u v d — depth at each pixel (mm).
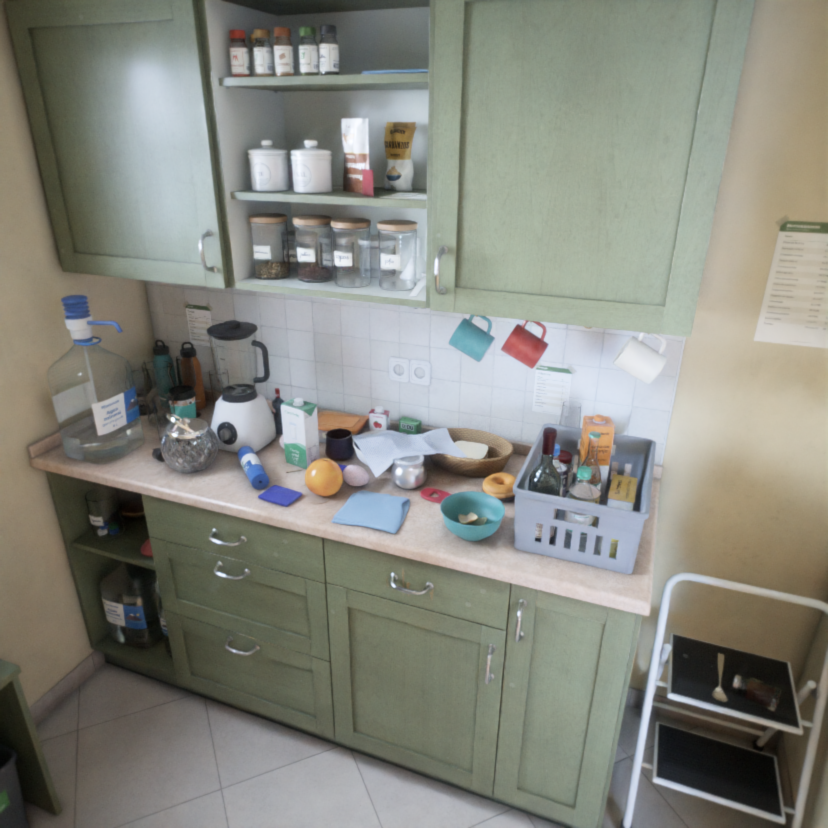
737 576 1925
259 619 1922
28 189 1848
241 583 1890
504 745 1738
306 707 2001
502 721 1707
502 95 1343
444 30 1329
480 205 1445
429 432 1982
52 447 2038
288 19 1765
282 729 2154
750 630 1976
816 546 1805
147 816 1882
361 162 1629
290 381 2250
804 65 1415
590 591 1430
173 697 2273
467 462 1833
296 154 1641
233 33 1559
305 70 1537
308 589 1785
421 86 1574
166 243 1798
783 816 1650
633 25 1215
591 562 1498
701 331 1700
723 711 1678
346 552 1680
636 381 1810
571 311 1453
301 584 1788
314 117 1843
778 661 1824
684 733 1871
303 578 1776
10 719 1753
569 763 1688
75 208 1869
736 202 1560
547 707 1642
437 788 1965
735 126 1503
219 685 2113
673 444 1843
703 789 1714
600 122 1296
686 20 1183
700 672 1787
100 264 1905
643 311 1397
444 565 1549
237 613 1949
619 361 1543
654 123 1263
